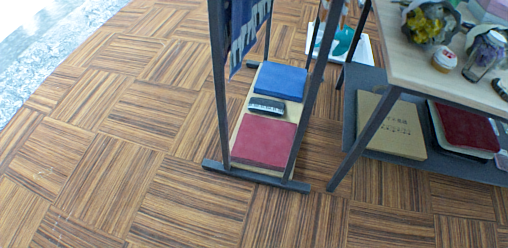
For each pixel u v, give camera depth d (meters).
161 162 1.174
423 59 0.600
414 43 0.645
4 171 1.047
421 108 1.185
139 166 1.152
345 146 1.019
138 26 1.910
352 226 1.025
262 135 1.170
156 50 1.708
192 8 2.105
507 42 0.522
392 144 1.006
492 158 1.006
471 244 0.948
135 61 1.628
